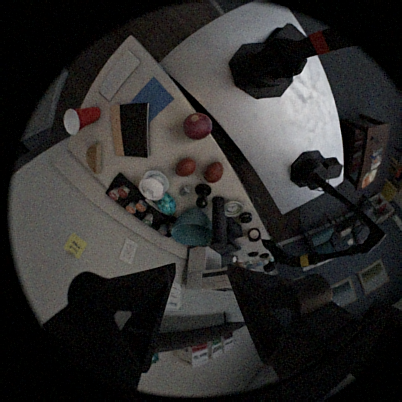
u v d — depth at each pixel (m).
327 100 0.247
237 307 1.098
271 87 0.254
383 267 1.011
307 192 0.608
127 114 0.225
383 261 1.070
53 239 0.165
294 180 0.539
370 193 1.630
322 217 2.179
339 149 0.395
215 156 0.380
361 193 1.643
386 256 1.058
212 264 0.733
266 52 0.119
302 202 0.668
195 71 0.220
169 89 0.210
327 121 0.313
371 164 0.744
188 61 0.189
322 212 2.050
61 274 0.155
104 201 0.402
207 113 0.913
